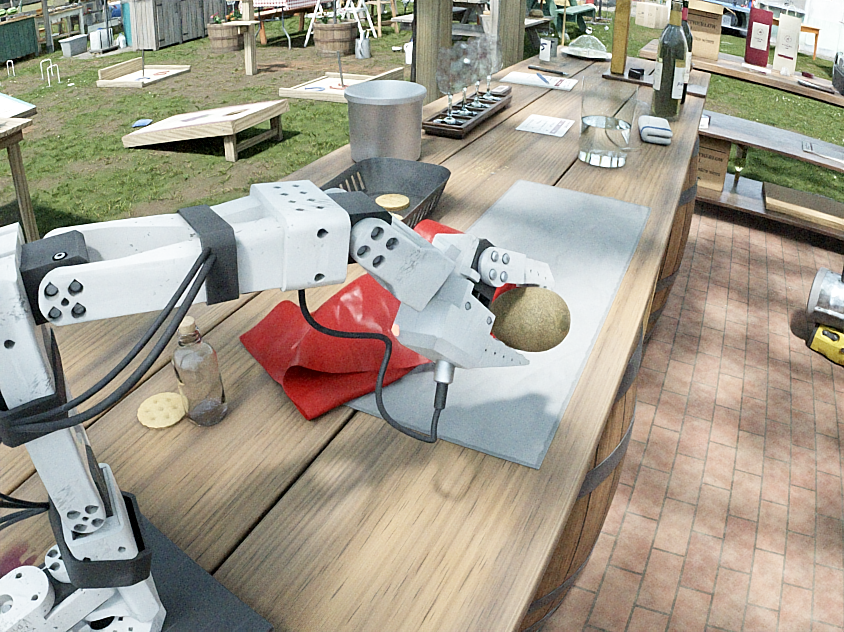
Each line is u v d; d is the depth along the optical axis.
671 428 1.968
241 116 3.952
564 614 1.410
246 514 0.462
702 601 1.408
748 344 2.367
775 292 2.725
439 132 1.247
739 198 3.354
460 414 0.565
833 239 3.285
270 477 0.496
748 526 1.604
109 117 5.314
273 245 0.258
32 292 0.218
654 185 1.061
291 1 7.472
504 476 0.503
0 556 0.398
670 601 1.419
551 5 9.020
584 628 1.372
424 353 0.350
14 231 0.227
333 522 0.460
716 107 5.922
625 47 1.808
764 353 2.315
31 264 0.217
